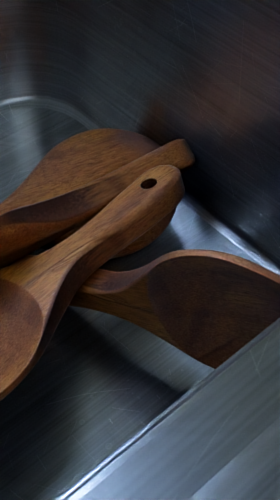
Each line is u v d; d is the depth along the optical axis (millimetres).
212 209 459
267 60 364
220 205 451
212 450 172
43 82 526
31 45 506
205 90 410
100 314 410
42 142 507
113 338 400
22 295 349
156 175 393
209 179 447
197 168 451
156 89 444
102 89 490
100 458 353
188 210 466
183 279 323
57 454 354
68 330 402
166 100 442
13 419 366
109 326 405
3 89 524
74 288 359
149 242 438
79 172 434
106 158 439
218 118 413
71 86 517
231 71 387
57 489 343
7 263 395
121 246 376
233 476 167
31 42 504
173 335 354
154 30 420
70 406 371
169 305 341
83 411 370
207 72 402
